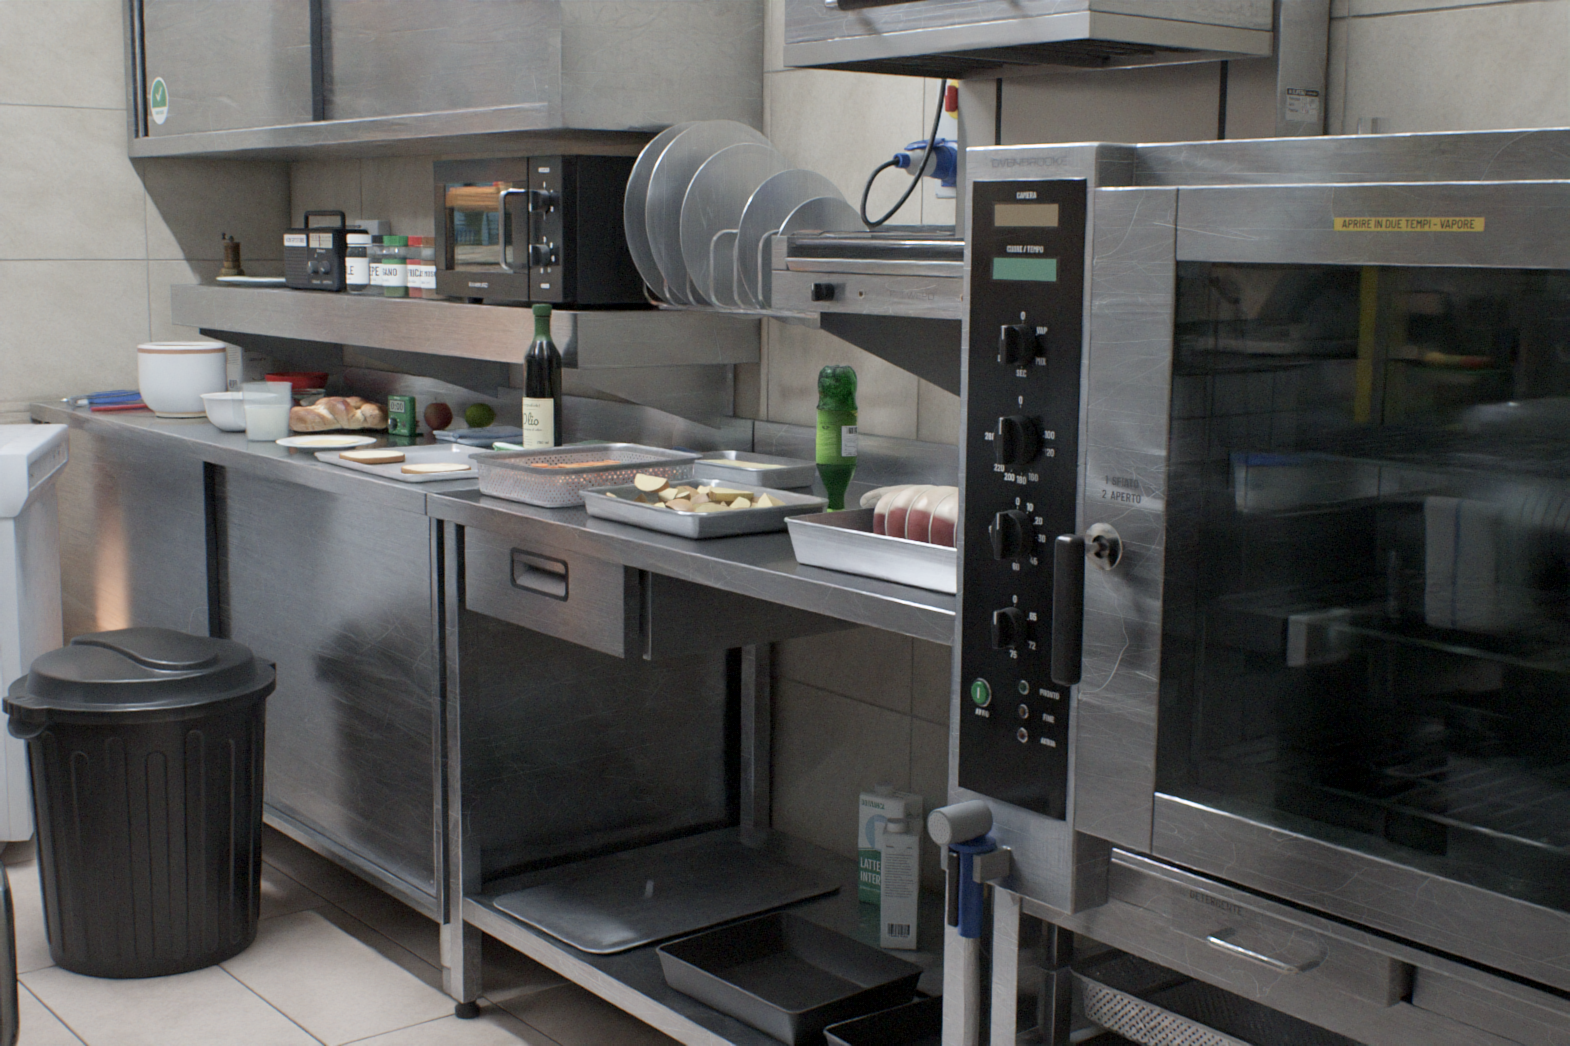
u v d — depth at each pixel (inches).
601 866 134.21
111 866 133.70
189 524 160.04
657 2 131.95
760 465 131.80
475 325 141.98
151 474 165.84
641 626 112.28
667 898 126.85
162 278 193.93
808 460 136.67
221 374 173.59
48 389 188.26
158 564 166.35
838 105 132.24
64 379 189.10
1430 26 96.58
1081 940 120.93
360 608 138.31
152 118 186.00
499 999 132.83
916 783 131.85
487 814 131.41
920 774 131.45
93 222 189.00
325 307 161.24
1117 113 106.81
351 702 140.77
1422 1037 70.39
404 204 182.01
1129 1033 84.75
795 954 117.62
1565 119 91.45
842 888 130.19
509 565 119.42
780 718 143.17
